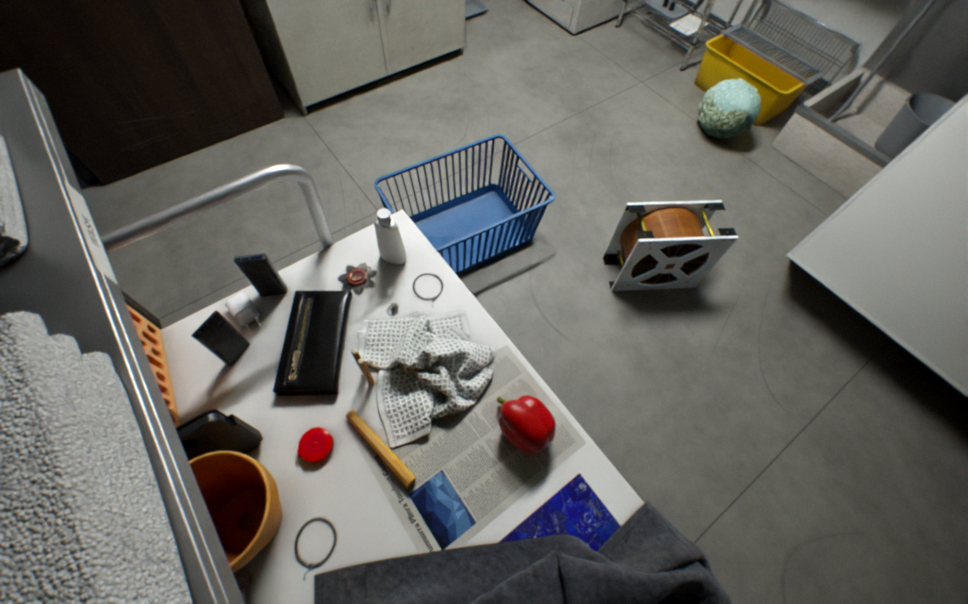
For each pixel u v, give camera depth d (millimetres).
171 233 2001
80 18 1656
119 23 1732
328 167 2246
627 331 1850
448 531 649
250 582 605
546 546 640
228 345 731
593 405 1685
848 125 2486
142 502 238
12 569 181
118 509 208
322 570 619
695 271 1881
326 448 686
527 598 594
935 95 2236
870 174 2150
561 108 2557
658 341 1832
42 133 398
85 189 2108
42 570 182
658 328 1863
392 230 791
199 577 237
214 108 2164
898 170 1599
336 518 652
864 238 1665
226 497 642
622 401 1697
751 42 2542
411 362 722
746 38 2553
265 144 2309
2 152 374
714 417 1681
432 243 2031
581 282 1962
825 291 1993
